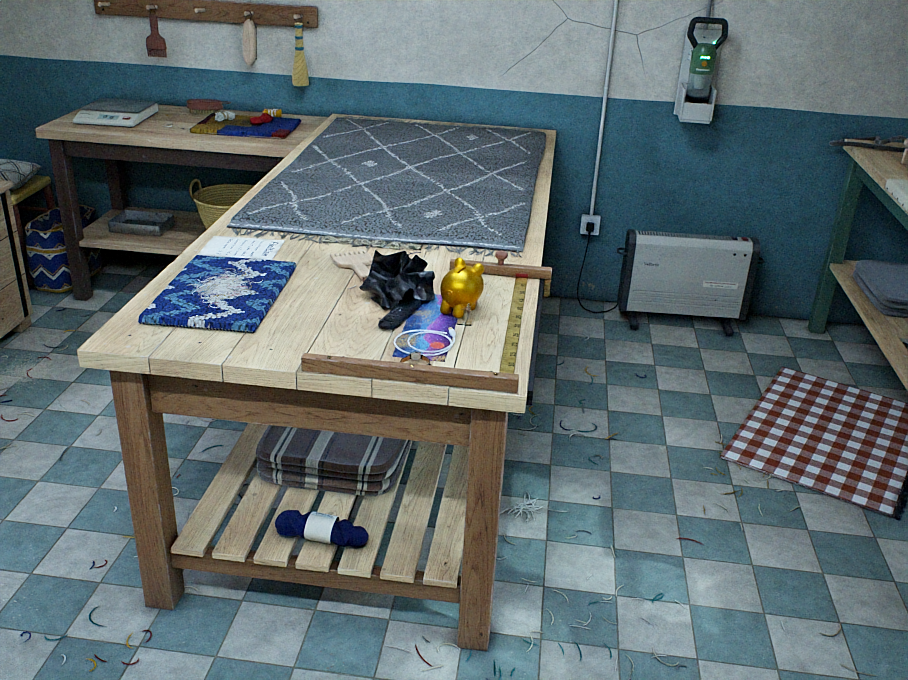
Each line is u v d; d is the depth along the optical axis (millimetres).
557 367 3681
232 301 2200
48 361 3552
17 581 2471
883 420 3398
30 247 4019
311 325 2147
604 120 3900
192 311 2141
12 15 4031
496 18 3767
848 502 2944
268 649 2293
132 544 2624
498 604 2468
